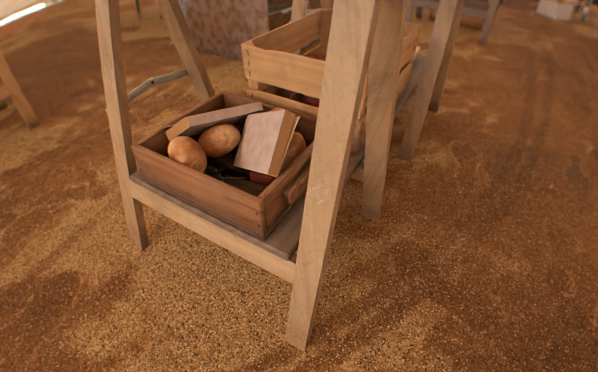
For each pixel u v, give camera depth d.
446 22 0.848
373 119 0.582
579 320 0.643
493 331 0.636
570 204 0.917
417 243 0.808
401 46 0.462
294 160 0.550
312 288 0.526
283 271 0.545
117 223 0.843
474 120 1.269
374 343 0.623
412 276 0.737
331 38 0.350
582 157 1.103
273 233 0.546
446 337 0.630
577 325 0.635
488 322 0.652
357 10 0.324
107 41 0.537
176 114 1.272
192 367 0.582
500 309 0.673
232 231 0.560
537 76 1.660
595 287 0.703
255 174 0.608
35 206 0.883
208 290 0.705
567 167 1.054
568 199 0.934
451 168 1.036
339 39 0.346
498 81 1.574
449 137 1.171
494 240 0.816
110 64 0.557
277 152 0.508
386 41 0.452
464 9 1.968
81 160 1.049
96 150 1.091
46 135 1.169
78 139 1.144
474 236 0.826
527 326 0.641
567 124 1.280
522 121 1.279
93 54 1.839
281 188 0.520
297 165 0.544
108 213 0.870
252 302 0.686
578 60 1.940
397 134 1.180
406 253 0.785
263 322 0.653
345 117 0.379
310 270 0.511
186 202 0.599
